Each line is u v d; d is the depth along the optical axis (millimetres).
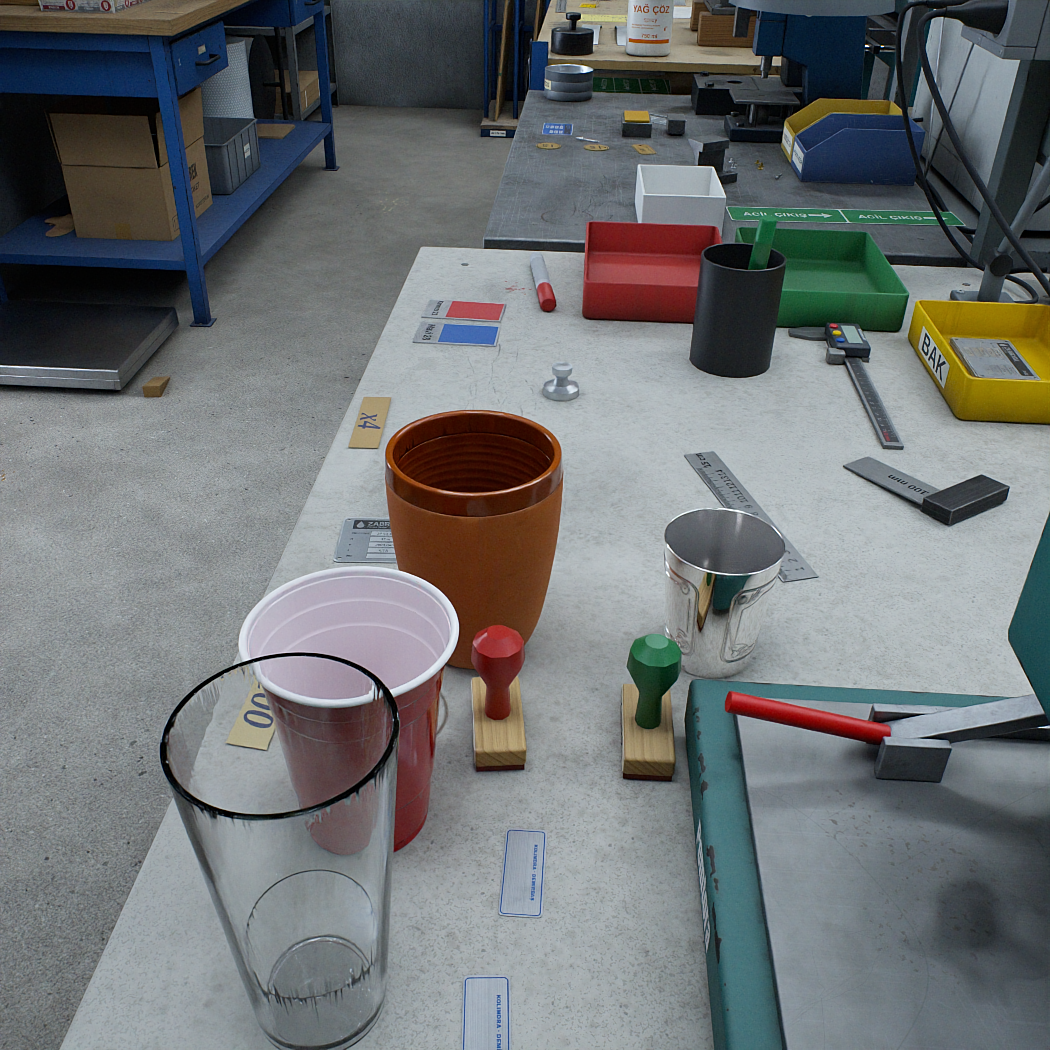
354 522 738
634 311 1050
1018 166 1152
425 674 432
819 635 643
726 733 515
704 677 609
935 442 854
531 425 590
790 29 1628
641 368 964
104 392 2795
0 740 1724
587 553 712
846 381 948
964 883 435
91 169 3117
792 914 421
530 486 534
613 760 553
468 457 615
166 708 1794
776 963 403
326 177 4583
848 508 767
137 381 2855
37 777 1658
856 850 449
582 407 895
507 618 579
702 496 777
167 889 480
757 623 592
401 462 583
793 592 680
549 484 546
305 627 494
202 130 3411
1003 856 447
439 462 611
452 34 5578
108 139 3054
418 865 494
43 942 1413
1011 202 1174
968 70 1527
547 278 1113
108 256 3098
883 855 447
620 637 638
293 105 5005
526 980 445
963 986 396
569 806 526
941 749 470
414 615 494
